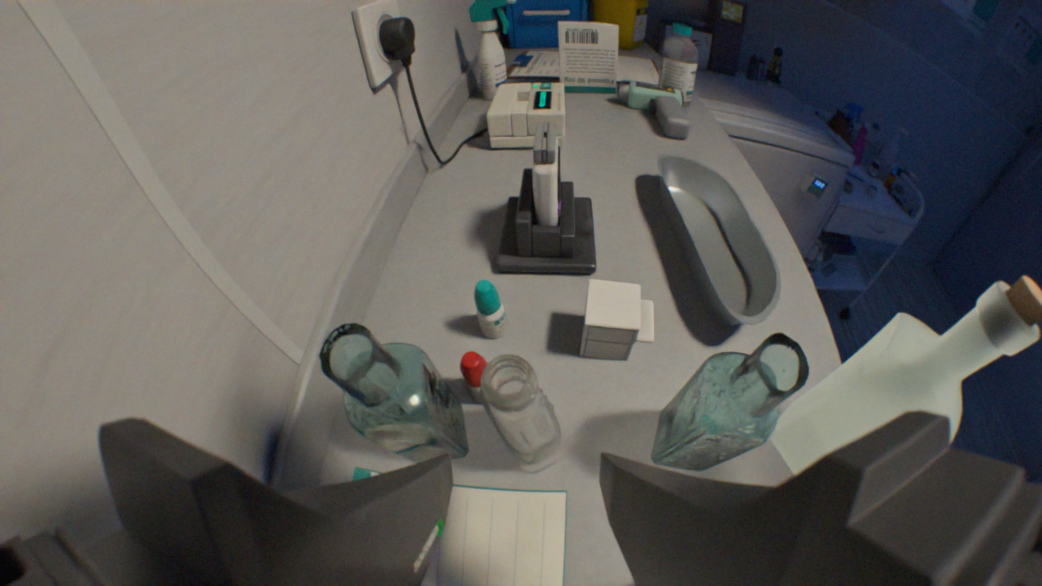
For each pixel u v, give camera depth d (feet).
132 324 0.230
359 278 0.841
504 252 0.933
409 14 0.959
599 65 1.549
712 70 2.718
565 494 0.584
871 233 2.508
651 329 0.698
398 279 0.953
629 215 1.055
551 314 0.853
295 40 0.480
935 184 2.879
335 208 0.775
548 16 2.158
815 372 0.674
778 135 1.923
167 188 0.281
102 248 0.178
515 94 1.318
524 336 0.821
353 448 0.660
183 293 0.334
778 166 2.148
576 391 0.729
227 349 0.432
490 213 1.095
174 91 0.243
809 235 2.638
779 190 2.326
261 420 0.498
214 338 0.402
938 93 1.759
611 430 0.669
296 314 0.642
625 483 0.223
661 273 0.909
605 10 2.156
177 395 0.302
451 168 1.278
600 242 0.990
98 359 0.167
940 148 2.348
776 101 2.309
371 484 0.179
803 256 3.027
